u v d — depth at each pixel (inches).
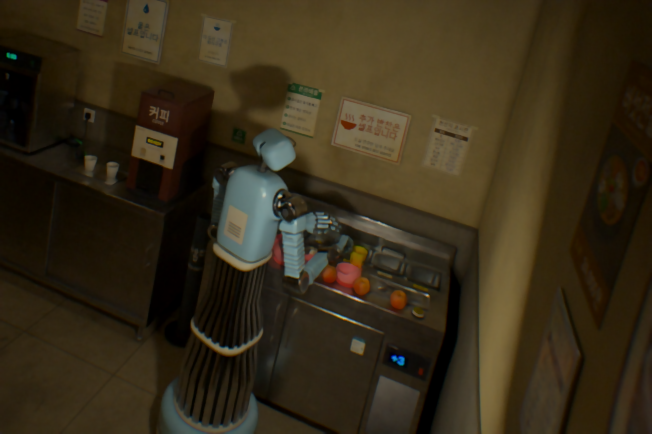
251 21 134.85
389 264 123.90
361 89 127.69
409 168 126.12
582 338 41.63
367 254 125.12
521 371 55.96
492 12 116.47
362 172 129.92
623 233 38.45
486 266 96.46
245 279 97.29
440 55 120.98
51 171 133.33
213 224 107.71
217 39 138.42
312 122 132.57
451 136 122.15
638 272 34.99
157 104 124.22
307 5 129.66
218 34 138.17
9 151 139.40
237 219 97.09
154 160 126.19
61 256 136.94
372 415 109.43
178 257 137.31
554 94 76.39
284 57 133.08
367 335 106.88
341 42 127.97
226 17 136.95
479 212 122.08
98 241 132.59
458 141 121.78
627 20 50.98
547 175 67.47
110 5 147.75
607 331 37.54
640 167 38.46
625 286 36.36
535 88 94.30
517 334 61.37
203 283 117.92
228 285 98.20
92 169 137.14
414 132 124.80
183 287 145.72
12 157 136.57
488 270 93.13
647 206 36.02
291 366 113.18
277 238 118.00
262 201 94.55
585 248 45.58
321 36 129.40
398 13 122.92
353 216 130.52
